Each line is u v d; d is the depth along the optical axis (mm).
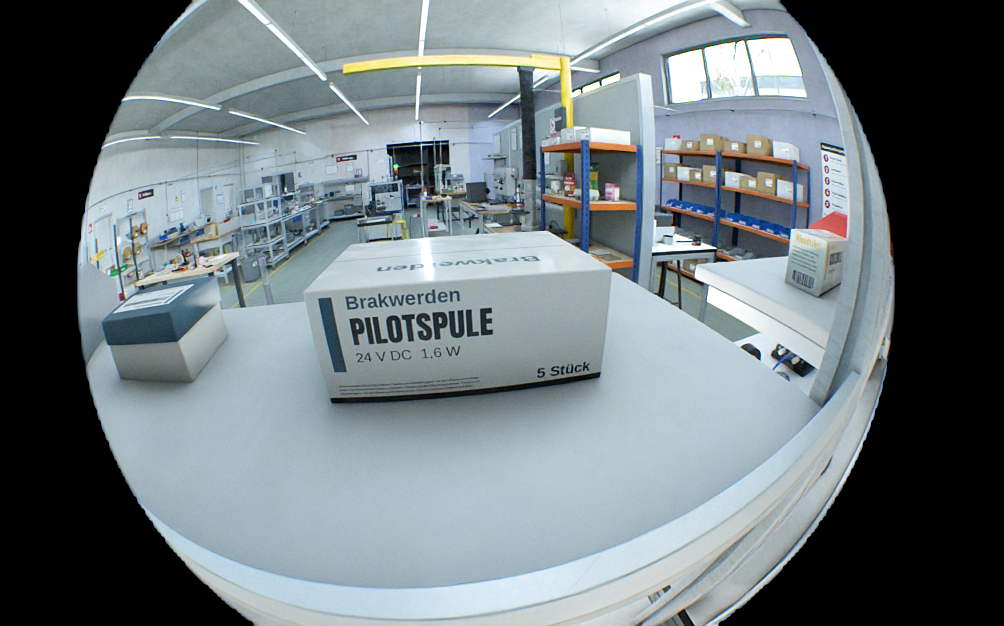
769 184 2719
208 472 98
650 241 2158
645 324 234
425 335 155
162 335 144
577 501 103
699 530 56
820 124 1876
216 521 74
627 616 269
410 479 116
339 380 156
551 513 100
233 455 113
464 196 8761
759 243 3384
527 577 54
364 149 11656
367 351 153
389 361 156
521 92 2510
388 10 3702
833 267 252
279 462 116
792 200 2403
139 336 137
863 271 87
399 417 153
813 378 677
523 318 159
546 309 159
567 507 101
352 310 146
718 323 3061
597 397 161
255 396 159
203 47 2585
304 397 163
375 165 11930
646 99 1847
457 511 102
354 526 92
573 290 158
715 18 2815
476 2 3744
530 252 189
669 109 4237
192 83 3650
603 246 2586
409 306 149
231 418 137
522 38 5299
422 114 11669
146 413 117
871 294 75
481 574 77
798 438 70
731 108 3263
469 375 164
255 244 5560
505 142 5143
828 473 324
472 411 157
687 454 115
